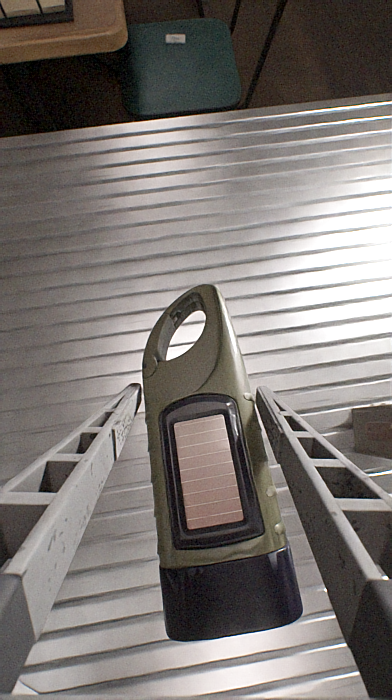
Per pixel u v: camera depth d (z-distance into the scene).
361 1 1.645
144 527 0.417
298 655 0.385
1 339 0.476
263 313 0.497
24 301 0.491
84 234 0.519
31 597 0.051
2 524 0.064
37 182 0.542
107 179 0.546
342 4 1.639
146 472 0.433
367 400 0.470
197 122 0.575
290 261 0.510
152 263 0.507
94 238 0.517
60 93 1.488
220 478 0.109
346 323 0.498
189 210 0.531
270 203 0.535
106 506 0.423
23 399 0.455
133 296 0.507
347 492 0.078
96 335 0.479
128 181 0.544
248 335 0.493
